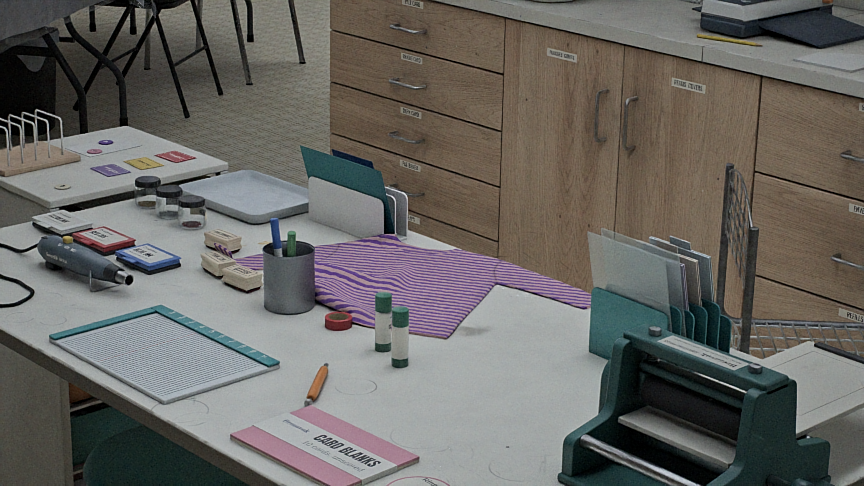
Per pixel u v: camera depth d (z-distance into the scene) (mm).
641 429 2189
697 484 2062
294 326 2689
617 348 2204
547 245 4499
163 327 2655
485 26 4505
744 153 3967
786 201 3910
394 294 2815
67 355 2564
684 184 4117
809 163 3842
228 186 3356
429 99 4723
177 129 6639
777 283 3978
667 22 4225
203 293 2817
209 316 2722
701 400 2159
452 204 4741
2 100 6471
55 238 2895
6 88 6451
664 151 4142
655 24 4200
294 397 2436
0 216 3358
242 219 3162
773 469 2119
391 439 2314
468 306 2772
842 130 3760
